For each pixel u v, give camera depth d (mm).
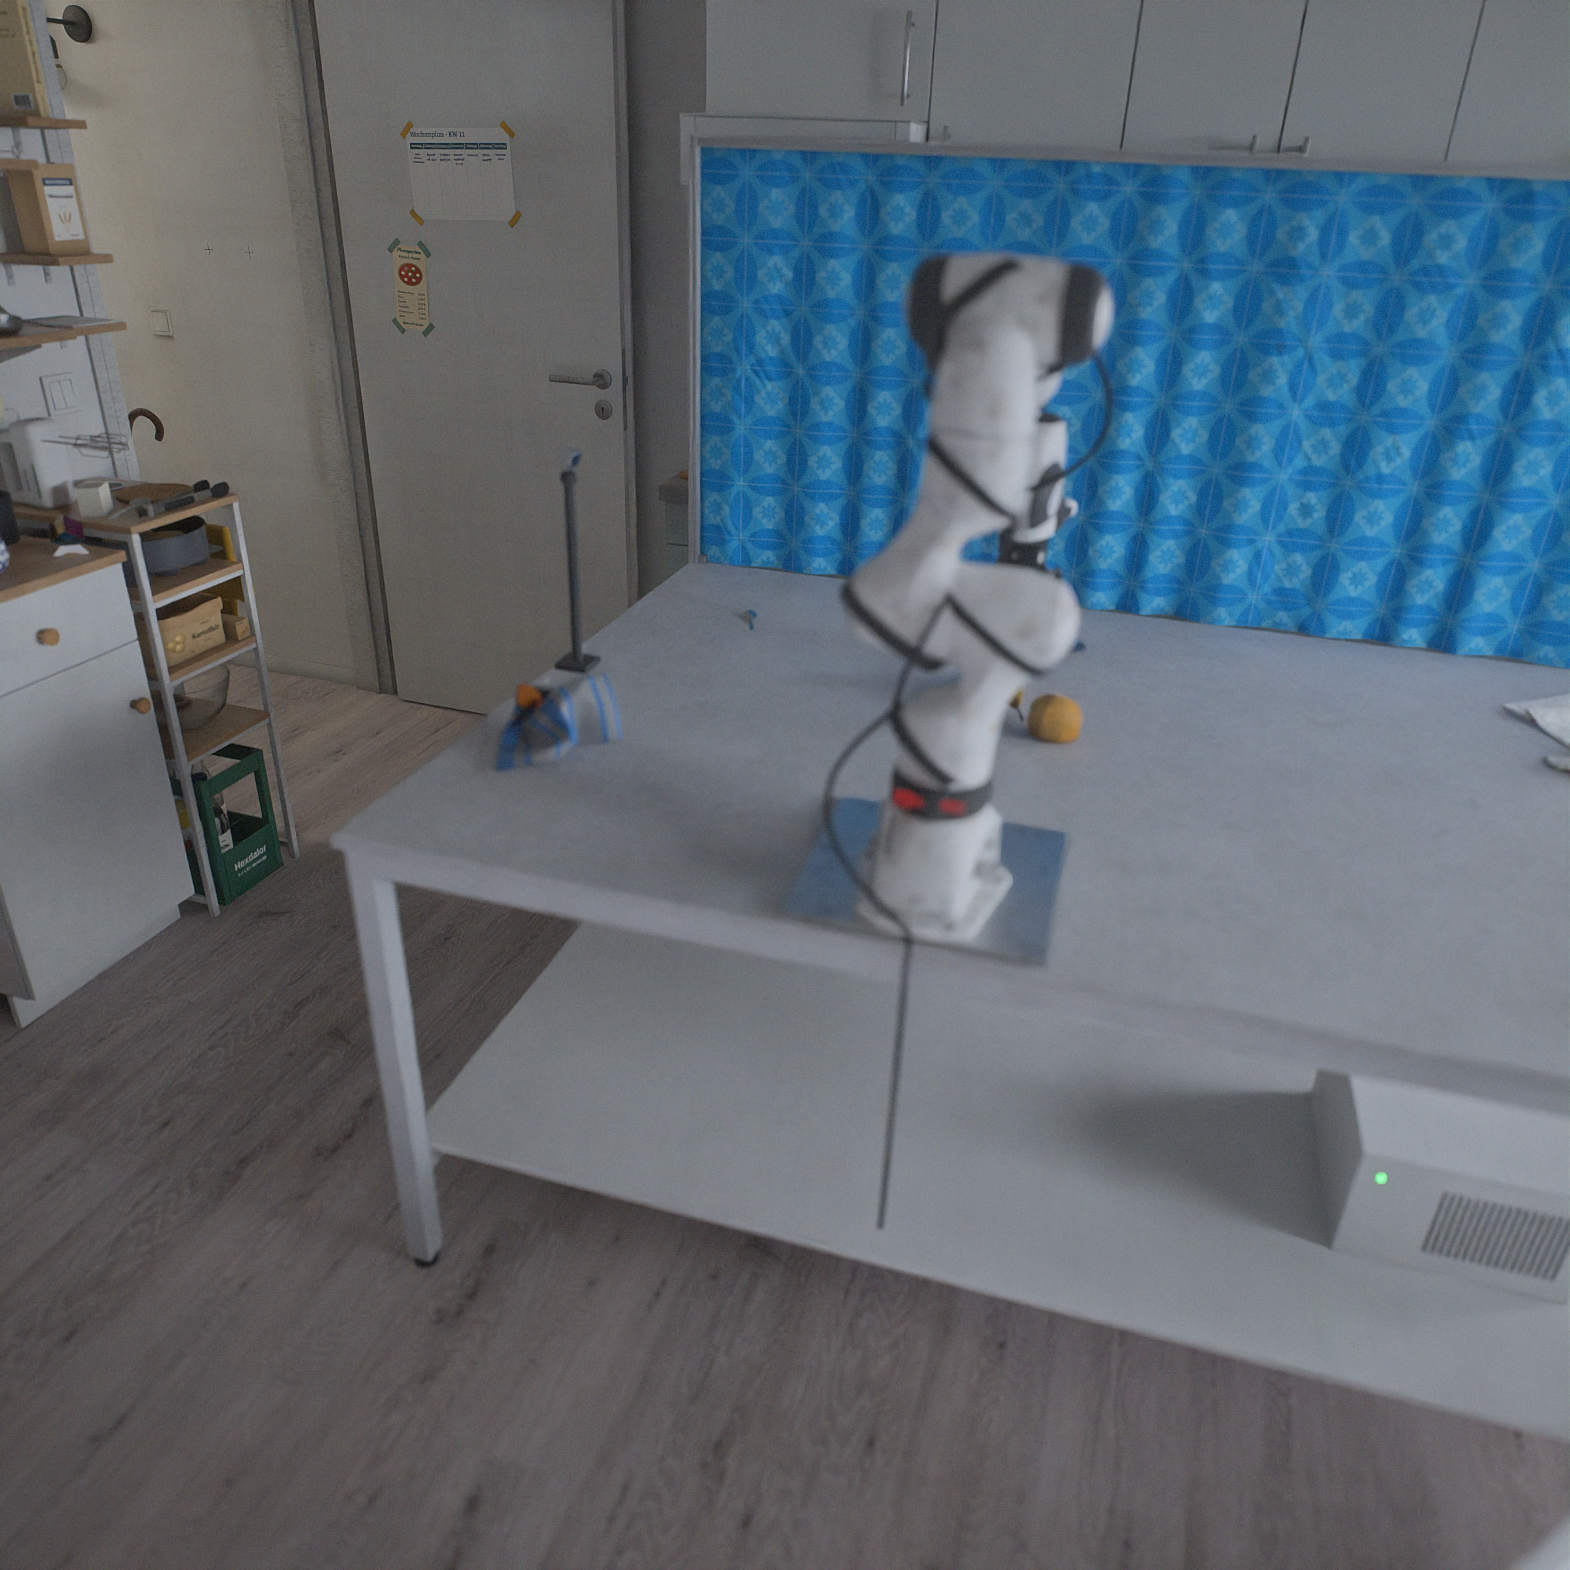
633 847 1519
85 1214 1943
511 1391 1692
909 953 1310
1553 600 2197
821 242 2288
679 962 2231
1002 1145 1839
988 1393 1717
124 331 3719
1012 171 2153
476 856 1485
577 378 3104
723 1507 1556
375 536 3629
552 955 2627
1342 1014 1263
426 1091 2230
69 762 2270
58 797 2260
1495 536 2170
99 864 2380
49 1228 1915
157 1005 2424
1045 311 1232
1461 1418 1706
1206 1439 1665
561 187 2968
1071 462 2341
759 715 1901
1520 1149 1609
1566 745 1912
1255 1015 1257
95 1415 1635
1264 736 1899
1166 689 2062
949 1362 1759
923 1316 1829
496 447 3330
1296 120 2292
